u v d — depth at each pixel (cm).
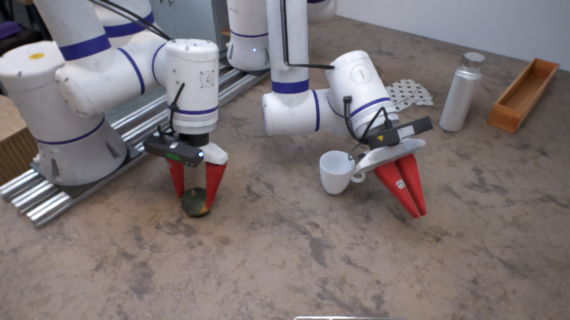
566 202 90.2
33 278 76.7
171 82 71.3
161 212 89.2
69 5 64.5
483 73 136.3
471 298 72.4
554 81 131.5
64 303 72.6
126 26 82.8
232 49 134.1
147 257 80.0
